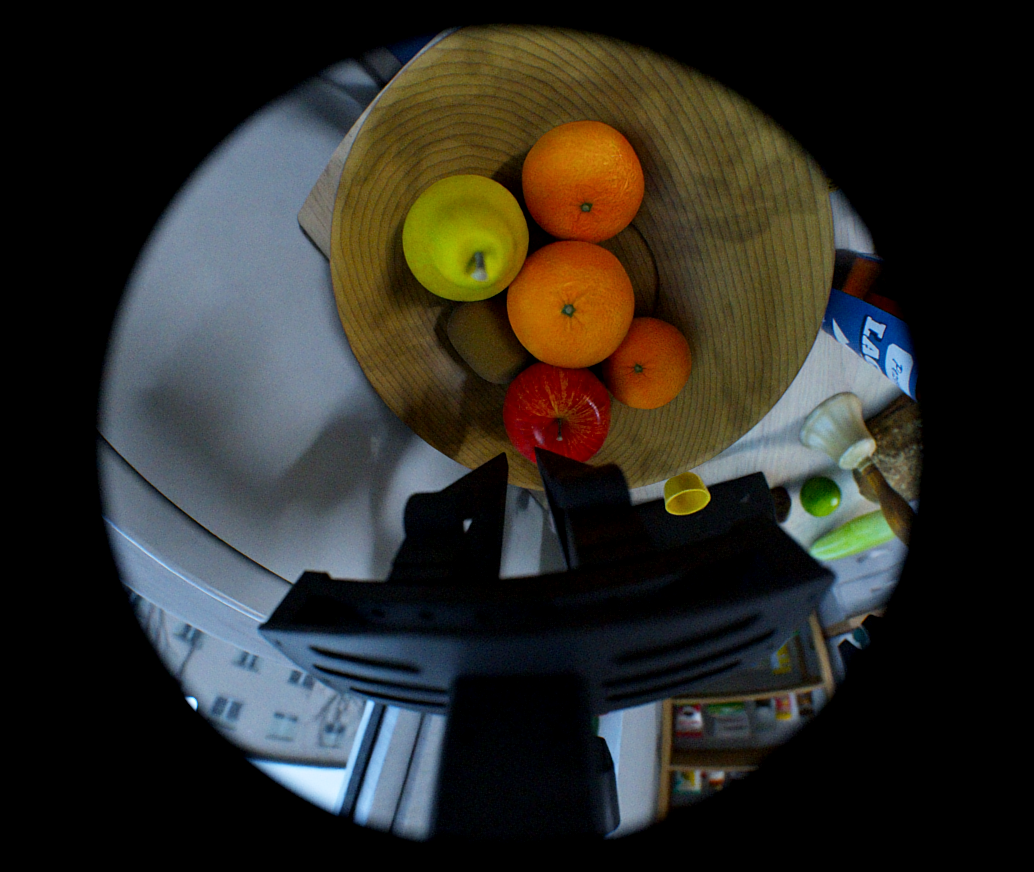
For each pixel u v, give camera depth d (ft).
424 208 0.276
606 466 0.250
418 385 0.621
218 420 0.350
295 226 0.549
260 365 0.442
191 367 0.313
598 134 0.222
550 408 0.491
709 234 0.344
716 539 0.178
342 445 0.581
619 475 0.235
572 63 0.164
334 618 0.244
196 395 0.318
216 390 0.354
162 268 0.251
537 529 1.247
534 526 1.232
